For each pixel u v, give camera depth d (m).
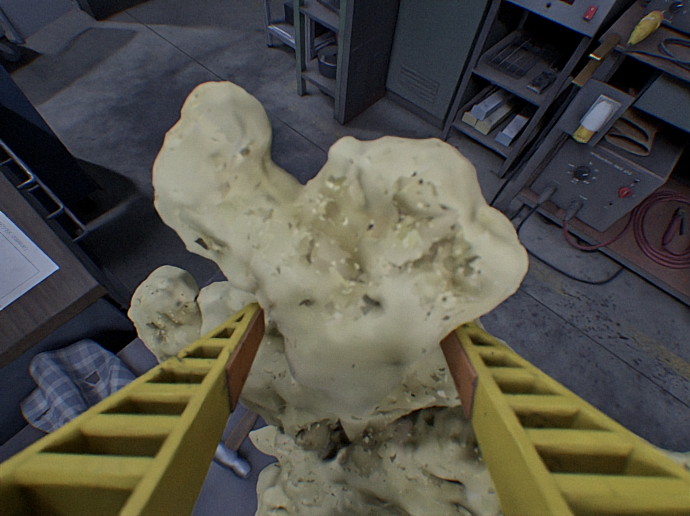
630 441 0.074
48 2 2.133
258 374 0.166
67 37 2.309
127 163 1.816
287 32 2.217
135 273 1.518
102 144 1.870
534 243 1.716
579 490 0.064
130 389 0.089
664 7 1.060
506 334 1.479
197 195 0.111
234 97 0.104
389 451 0.158
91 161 1.808
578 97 1.237
